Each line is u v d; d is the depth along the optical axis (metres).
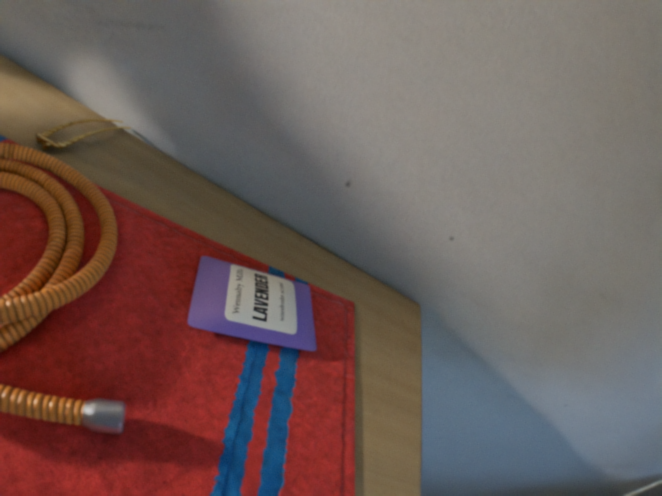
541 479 0.649
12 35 0.293
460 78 0.265
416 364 0.303
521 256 0.345
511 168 0.298
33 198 0.193
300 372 0.231
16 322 0.132
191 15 0.269
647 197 0.277
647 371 0.406
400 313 0.351
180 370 0.184
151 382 0.168
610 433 0.510
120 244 0.224
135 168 0.295
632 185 0.276
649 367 0.400
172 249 0.250
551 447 0.556
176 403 0.168
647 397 0.439
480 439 0.562
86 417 0.123
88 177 0.252
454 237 0.349
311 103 0.301
